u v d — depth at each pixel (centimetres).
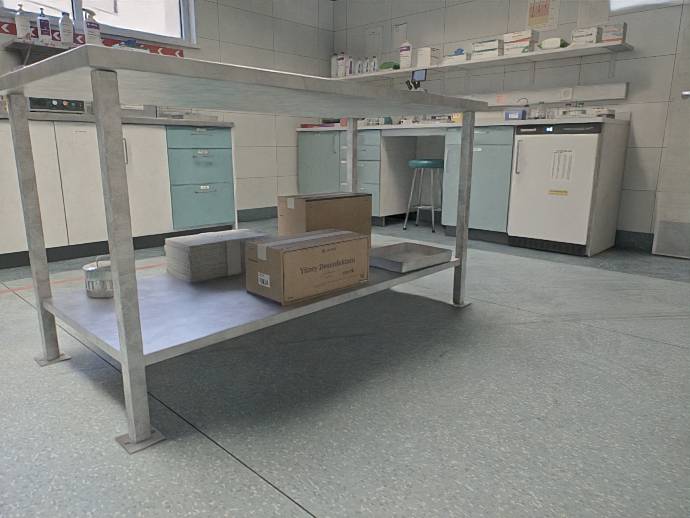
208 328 134.0
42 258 157.4
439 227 445.9
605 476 107.6
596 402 139.0
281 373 156.1
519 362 164.9
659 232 329.0
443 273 281.9
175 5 407.5
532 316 210.2
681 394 143.8
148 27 394.4
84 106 309.0
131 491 102.3
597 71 354.6
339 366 161.3
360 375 155.0
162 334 129.6
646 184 344.7
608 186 332.1
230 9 430.2
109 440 120.1
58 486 103.7
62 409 134.2
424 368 160.1
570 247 330.2
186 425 126.7
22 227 286.0
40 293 158.6
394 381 151.1
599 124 305.0
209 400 139.3
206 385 148.0
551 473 108.5
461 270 220.9
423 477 107.0
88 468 109.6
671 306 224.3
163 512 96.5
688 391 145.6
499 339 184.7
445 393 143.8
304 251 155.7
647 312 215.9
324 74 521.2
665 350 175.2
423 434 123.1
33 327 195.0
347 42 510.6
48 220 295.3
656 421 129.5
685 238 319.2
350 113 221.9
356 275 174.9
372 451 116.1
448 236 400.5
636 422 128.9
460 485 104.6
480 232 381.3
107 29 358.2
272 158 488.5
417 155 466.0
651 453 115.8
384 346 177.7
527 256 327.3
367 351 173.3
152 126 332.3
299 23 487.1
